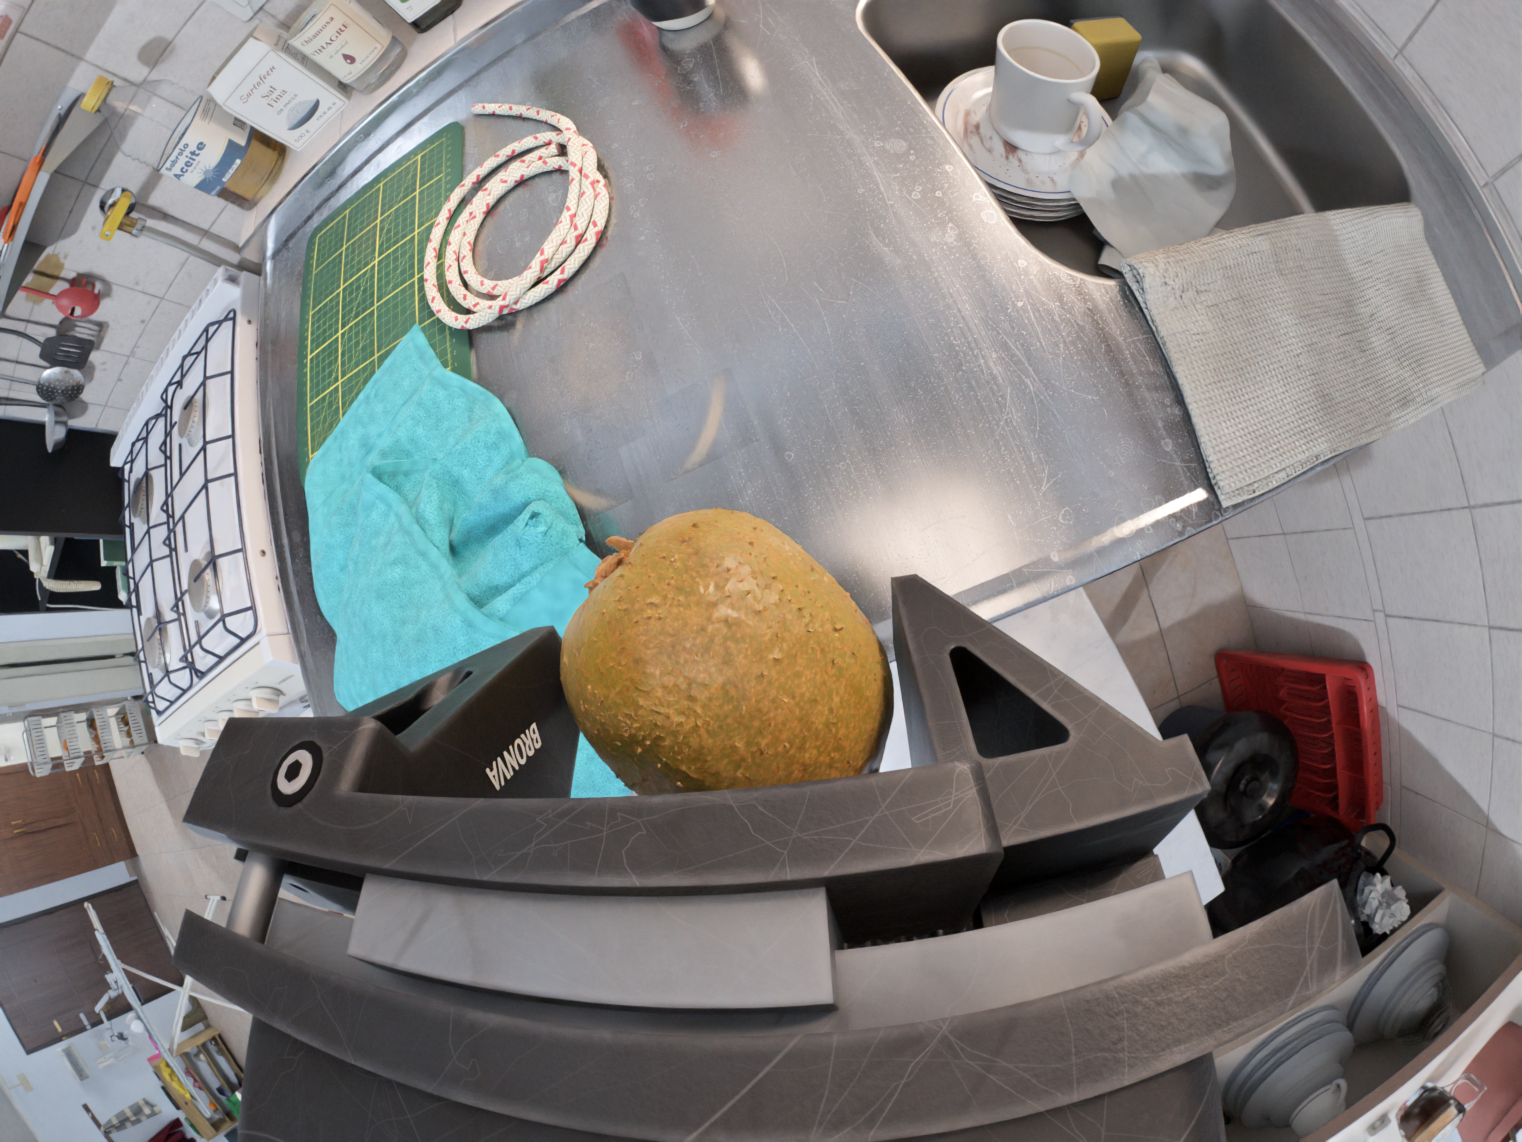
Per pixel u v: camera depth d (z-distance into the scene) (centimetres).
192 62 22.4
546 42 35.9
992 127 38.3
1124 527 27.2
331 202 41.5
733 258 31.9
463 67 36.0
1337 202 30.1
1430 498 39.7
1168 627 101.8
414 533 32.8
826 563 30.8
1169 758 5.6
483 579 30.0
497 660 8.1
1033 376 28.3
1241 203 36.7
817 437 30.9
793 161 31.1
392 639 31.0
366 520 34.2
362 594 32.7
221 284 45.7
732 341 31.9
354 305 39.1
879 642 9.0
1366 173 24.6
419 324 37.0
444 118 38.1
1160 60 37.1
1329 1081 28.4
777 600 7.8
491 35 34.0
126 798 225.3
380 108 35.5
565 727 9.2
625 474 33.3
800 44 31.0
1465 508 33.5
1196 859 39.8
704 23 32.6
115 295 39.8
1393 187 22.0
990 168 37.9
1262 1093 34.8
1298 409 23.9
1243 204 36.6
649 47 33.6
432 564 32.4
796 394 31.1
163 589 53.3
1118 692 42.2
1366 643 59.2
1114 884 6.2
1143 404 26.9
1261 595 90.4
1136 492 27.1
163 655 49.0
